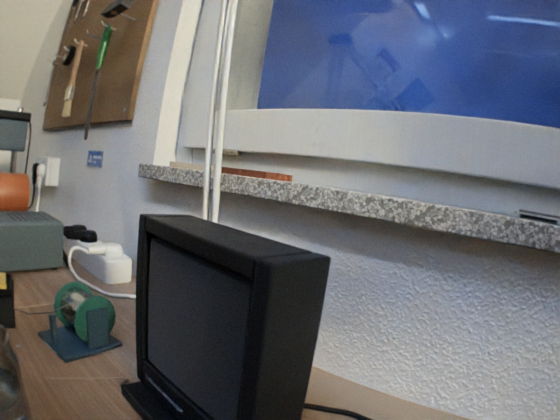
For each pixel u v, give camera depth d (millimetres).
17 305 375
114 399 260
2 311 338
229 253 197
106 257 554
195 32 597
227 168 446
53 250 536
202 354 221
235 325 198
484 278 287
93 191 734
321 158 444
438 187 358
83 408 233
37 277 491
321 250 391
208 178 392
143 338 276
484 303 285
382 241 350
